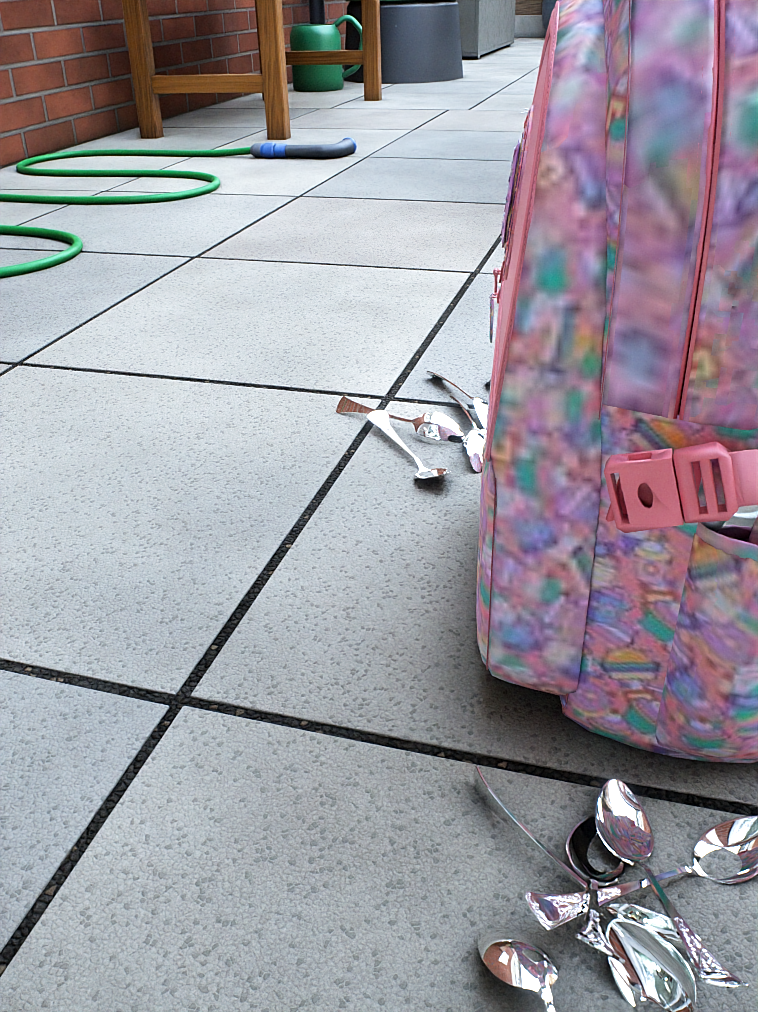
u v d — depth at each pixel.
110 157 2.216
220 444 0.811
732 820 0.428
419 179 1.845
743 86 0.317
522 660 0.471
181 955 0.384
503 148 2.157
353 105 2.985
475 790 0.460
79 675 0.546
